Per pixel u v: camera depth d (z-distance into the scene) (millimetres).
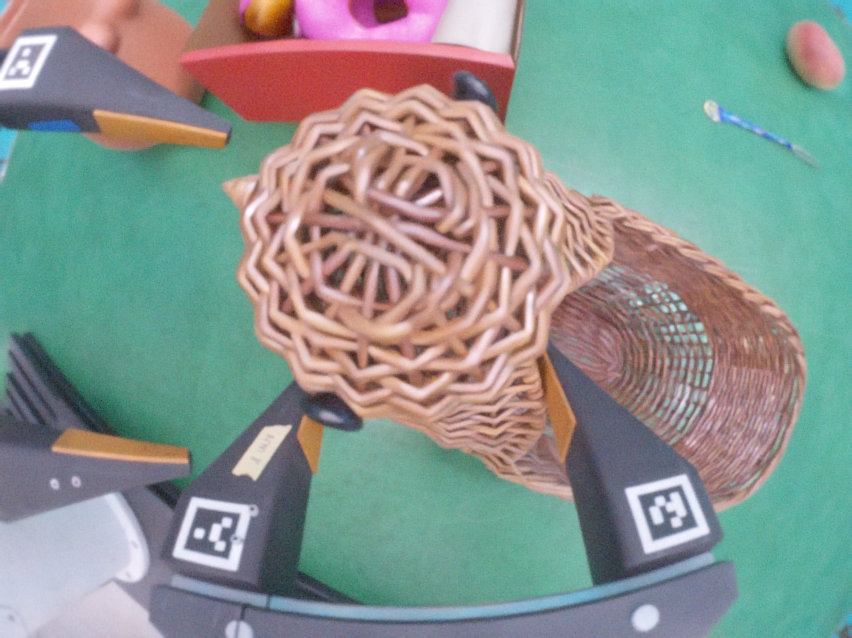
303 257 68
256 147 290
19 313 326
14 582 102
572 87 268
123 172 306
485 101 81
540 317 76
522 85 271
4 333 332
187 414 295
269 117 280
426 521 276
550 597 70
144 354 300
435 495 275
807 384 243
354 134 70
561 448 117
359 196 62
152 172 301
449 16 172
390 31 199
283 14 210
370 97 75
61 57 62
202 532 77
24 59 53
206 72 205
